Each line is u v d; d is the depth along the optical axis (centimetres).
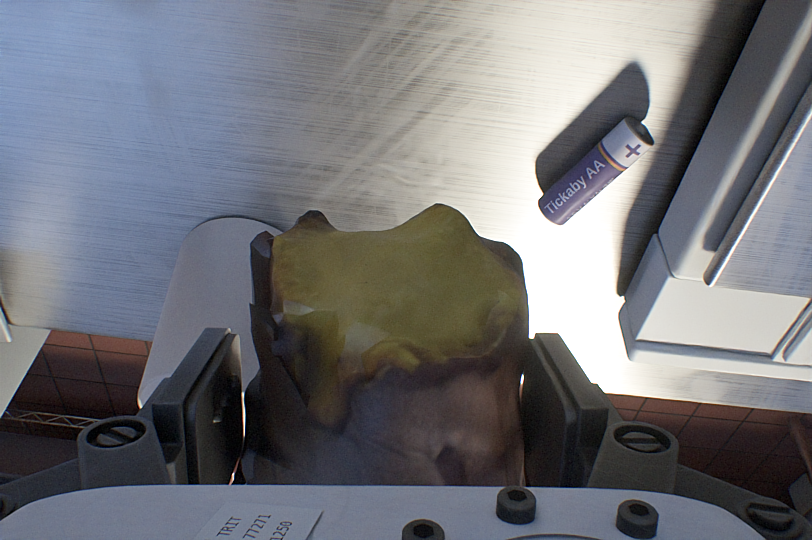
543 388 13.8
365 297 13.5
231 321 26.0
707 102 24.8
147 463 10.3
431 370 12.6
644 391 36.5
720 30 22.9
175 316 26.3
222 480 14.0
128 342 181.2
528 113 25.5
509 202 28.4
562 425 12.3
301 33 23.9
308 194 28.7
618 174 25.5
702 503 8.5
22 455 176.2
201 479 12.3
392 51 24.1
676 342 29.1
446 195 28.3
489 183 27.8
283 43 24.2
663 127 25.6
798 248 23.4
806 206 22.2
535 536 7.5
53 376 193.8
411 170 27.6
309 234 15.4
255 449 15.1
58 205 29.9
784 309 27.4
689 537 7.7
